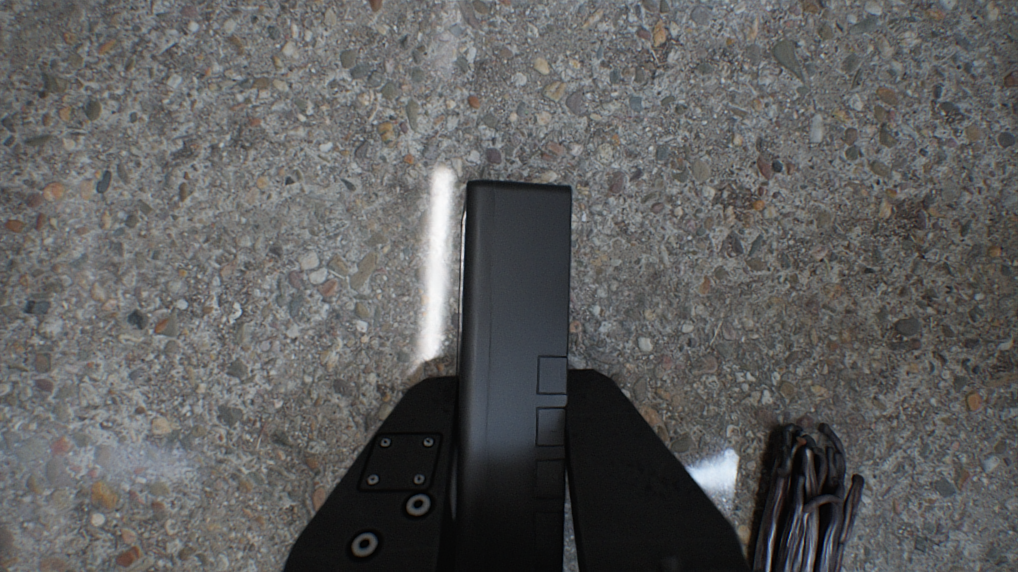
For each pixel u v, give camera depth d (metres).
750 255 0.246
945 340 0.253
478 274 0.163
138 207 0.221
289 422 0.223
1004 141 0.261
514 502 0.161
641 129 0.243
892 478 0.248
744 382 0.243
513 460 0.162
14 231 0.216
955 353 0.254
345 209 0.229
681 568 0.115
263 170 0.226
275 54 0.229
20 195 0.216
